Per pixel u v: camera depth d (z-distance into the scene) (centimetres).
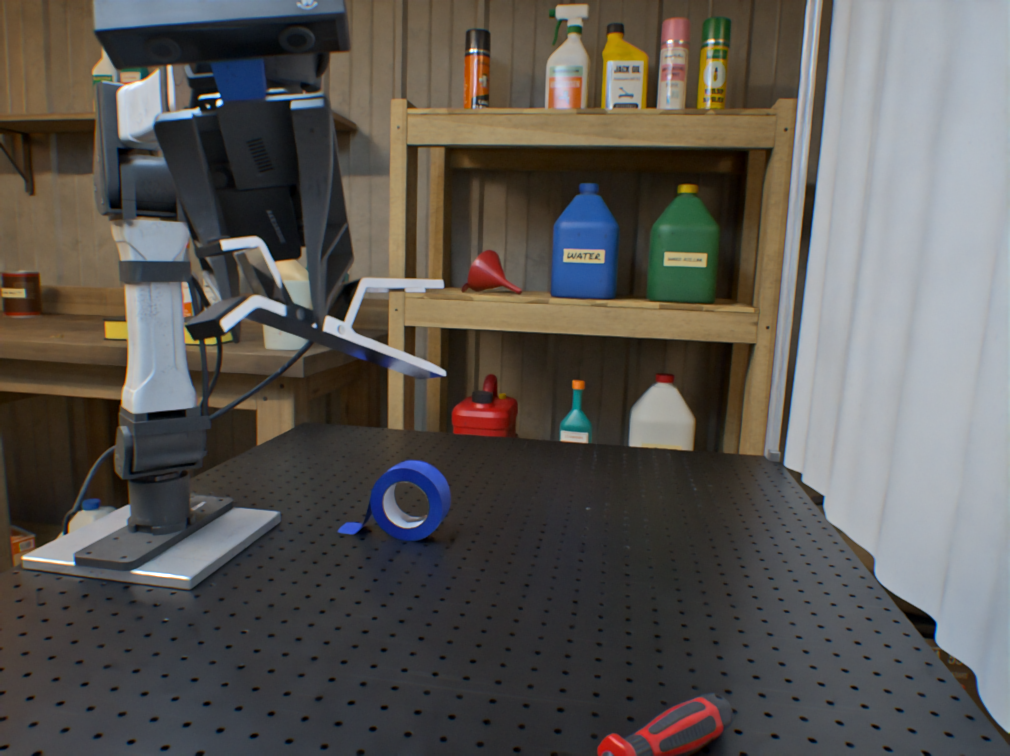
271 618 63.9
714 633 64.0
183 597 67.1
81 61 210.9
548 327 155.8
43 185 220.0
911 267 77.0
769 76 179.2
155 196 69.4
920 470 69.4
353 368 193.4
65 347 155.0
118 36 34.2
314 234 38.9
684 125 144.1
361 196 202.8
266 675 55.1
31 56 213.5
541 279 197.9
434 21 191.3
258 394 154.0
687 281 153.8
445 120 152.2
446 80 193.4
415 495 99.1
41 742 46.2
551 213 193.9
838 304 101.7
